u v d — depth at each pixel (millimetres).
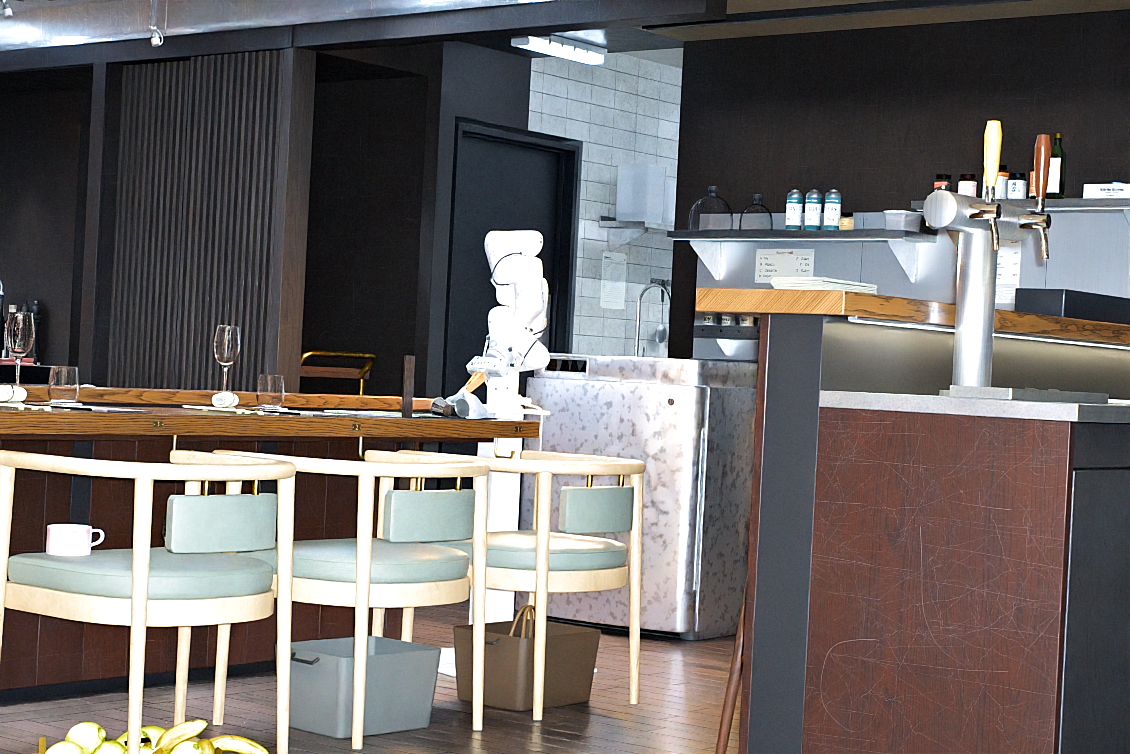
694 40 9421
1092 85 8214
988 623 3572
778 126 9128
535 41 9381
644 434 7058
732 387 7190
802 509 3812
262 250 7618
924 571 3652
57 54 8355
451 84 9755
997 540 3566
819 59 9007
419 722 5100
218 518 4377
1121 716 3707
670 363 7051
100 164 8153
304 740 4879
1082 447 3537
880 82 8814
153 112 8087
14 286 9280
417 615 7404
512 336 5929
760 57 9198
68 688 5346
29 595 4438
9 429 4535
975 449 3597
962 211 3932
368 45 7400
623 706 5614
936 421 3646
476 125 10120
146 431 4842
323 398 5883
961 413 3616
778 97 9133
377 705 4986
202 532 4350
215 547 4374
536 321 6249
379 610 5422
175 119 8021
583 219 10601
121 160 8202
